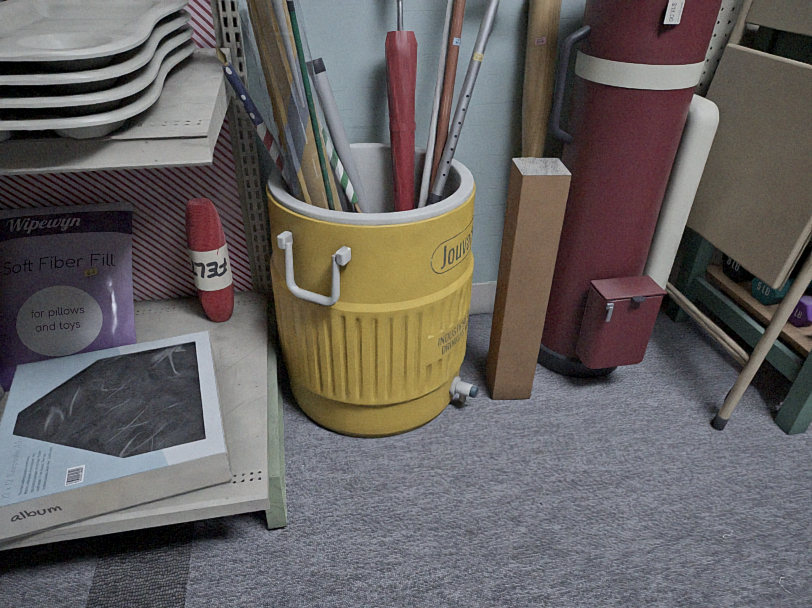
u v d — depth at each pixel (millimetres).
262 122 950
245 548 986
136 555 971
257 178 1200
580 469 1143
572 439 1209
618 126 1058
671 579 954
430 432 1218
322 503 1065
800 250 1045
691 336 1522
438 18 1165
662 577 957
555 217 1058
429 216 952
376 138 1274
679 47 973
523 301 1157
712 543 1011
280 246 978
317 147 889
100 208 1161
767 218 1095
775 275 1077
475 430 1225
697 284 1484
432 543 1001
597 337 1212
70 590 919
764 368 1417
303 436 1202
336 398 1129
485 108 1286
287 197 986
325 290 1005
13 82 550
